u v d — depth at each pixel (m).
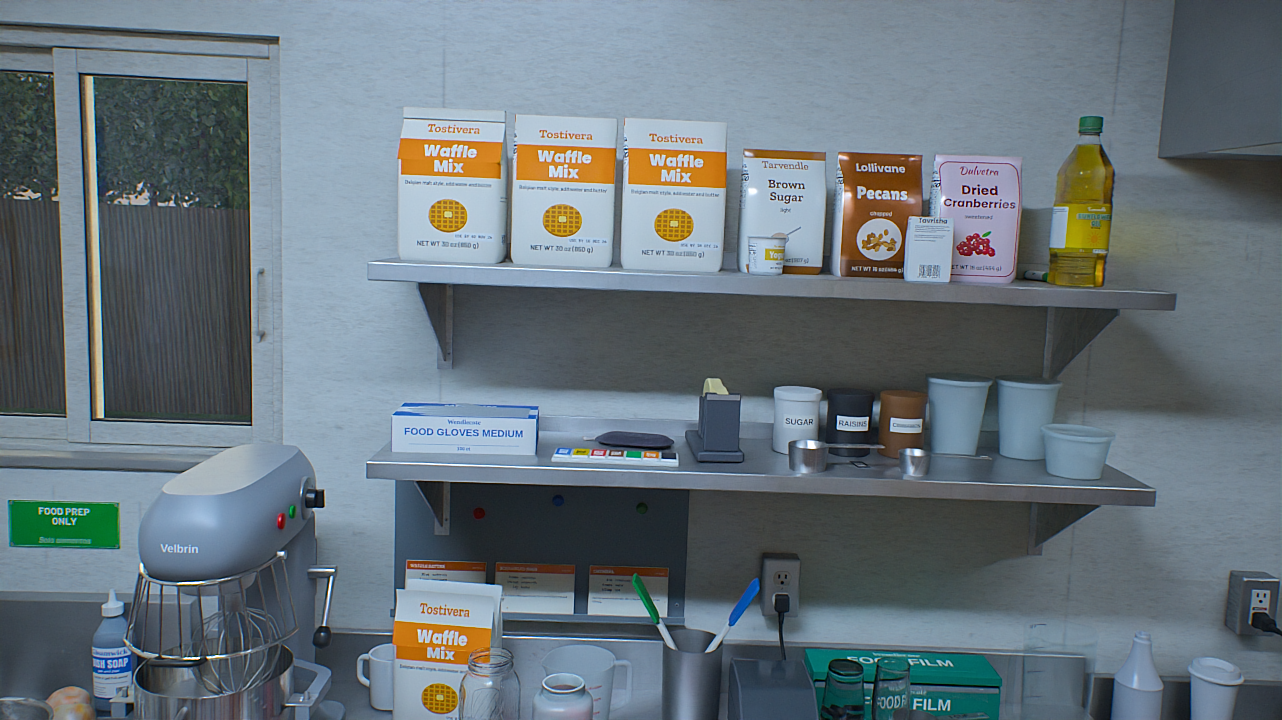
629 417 1.998
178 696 1.653
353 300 1.961
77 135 1.964
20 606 1.978
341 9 1.894
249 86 1.958
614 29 1.906
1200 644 2.075
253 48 1.937
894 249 1.781
